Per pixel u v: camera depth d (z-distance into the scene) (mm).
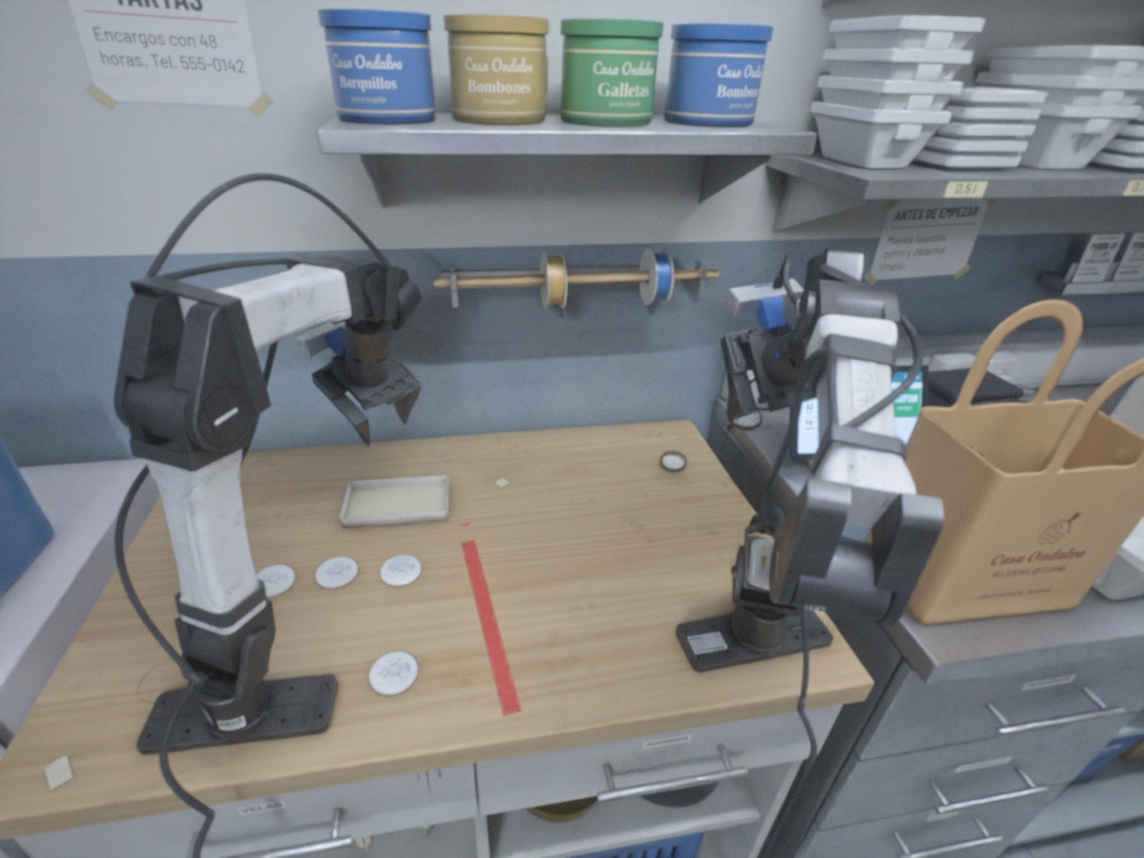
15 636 759
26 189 842
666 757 794
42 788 606
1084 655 747
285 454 1111
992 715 852
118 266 916
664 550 920
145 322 494
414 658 746
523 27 689
